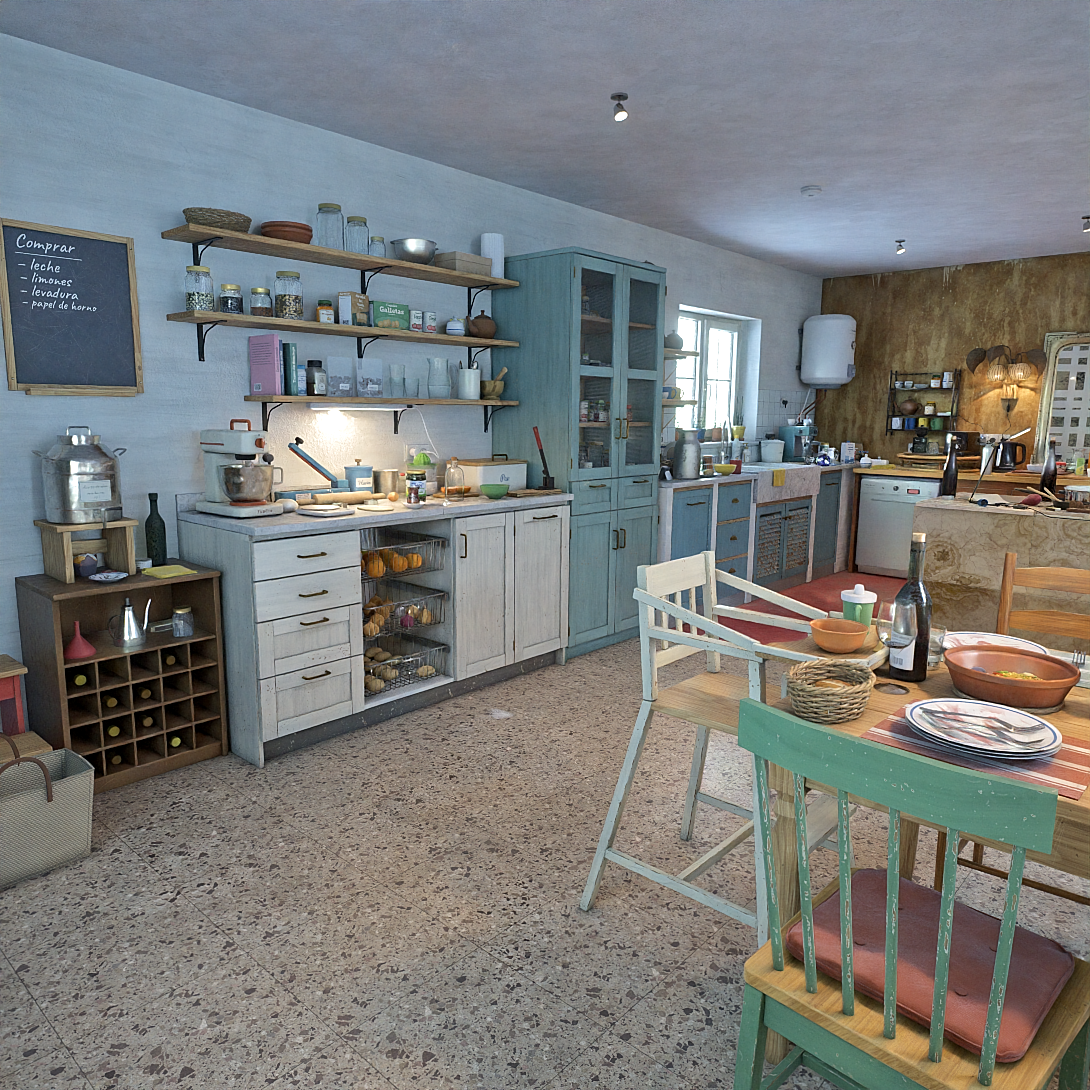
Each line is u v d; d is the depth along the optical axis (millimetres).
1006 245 5761
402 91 3079
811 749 1102
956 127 3404
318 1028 1739
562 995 1844
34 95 2714
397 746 3196
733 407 6670
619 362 4293
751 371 6636
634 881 2294
